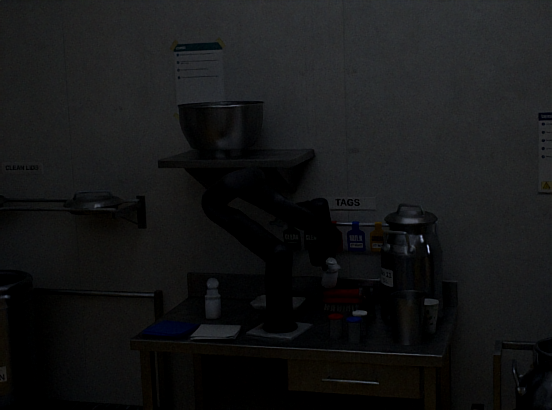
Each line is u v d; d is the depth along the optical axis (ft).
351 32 11.654
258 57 12.027
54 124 12.964
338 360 10.091
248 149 12.251
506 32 11.151
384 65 11.604
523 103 11.221
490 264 11.619
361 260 12.061
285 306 10.691
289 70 11.942
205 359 12.878
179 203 12.633
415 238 10.756
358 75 11.711
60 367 13.527
